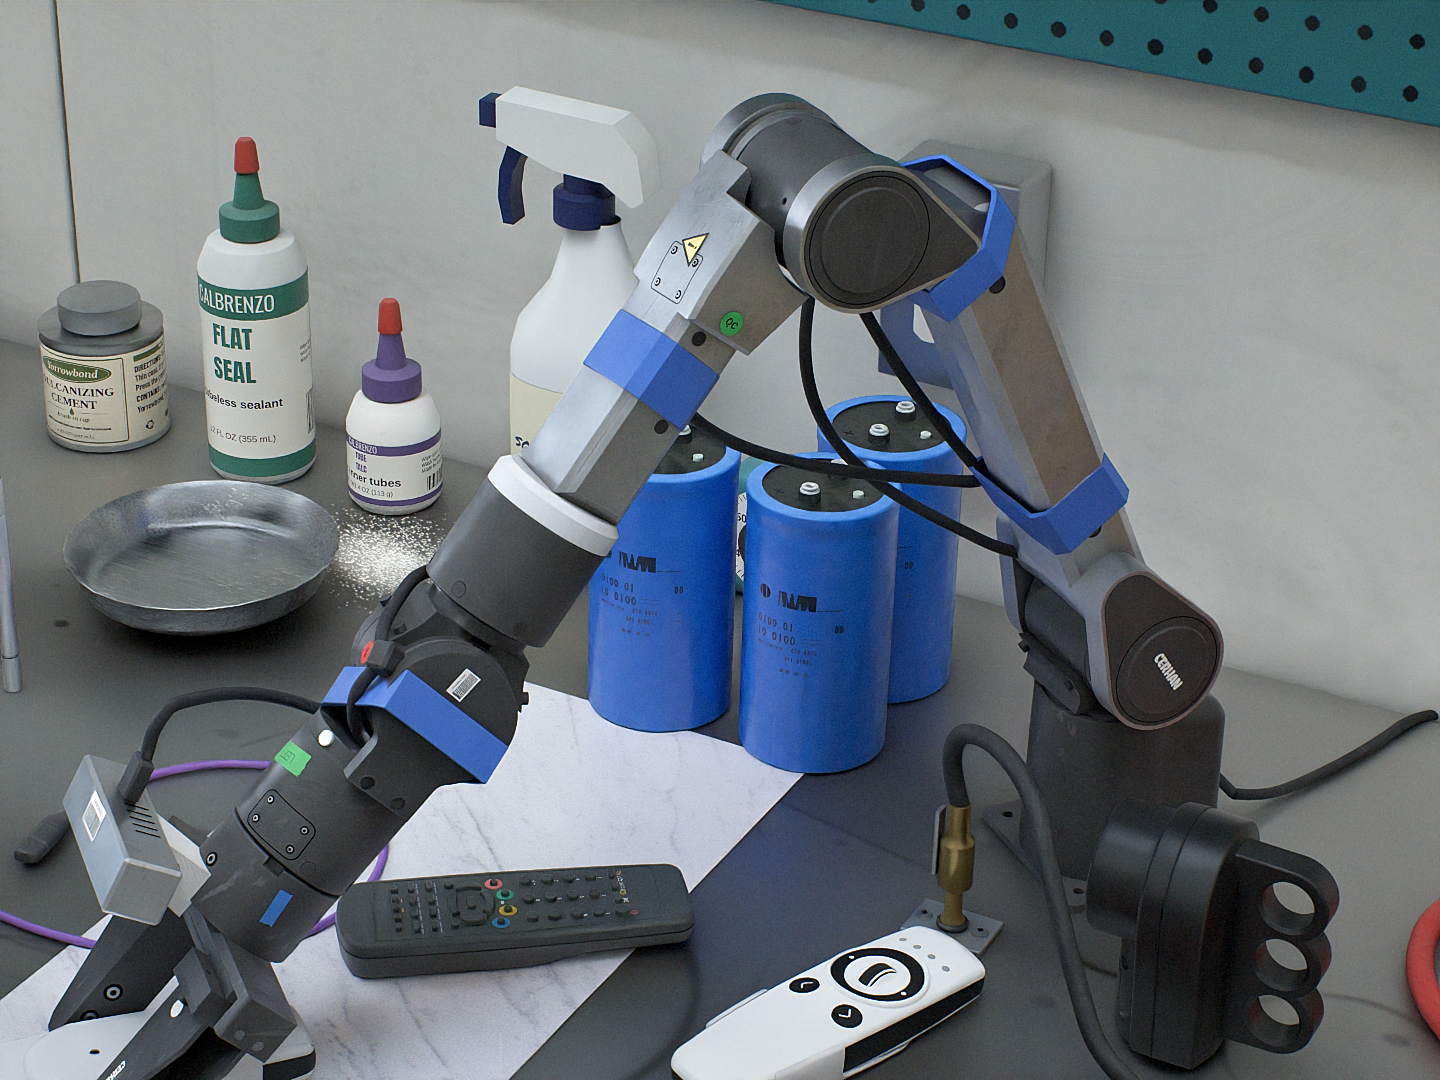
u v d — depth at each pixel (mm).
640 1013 1340
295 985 1351
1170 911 1264
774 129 1226
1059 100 1536
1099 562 1344
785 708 1500
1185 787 1428
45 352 1798
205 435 1837
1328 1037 1335
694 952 1381
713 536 1505
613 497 1221
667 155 1663
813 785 1507
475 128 1717
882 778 1514
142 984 1287
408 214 1765
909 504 1388
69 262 1909
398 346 1721
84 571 1645
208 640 1620
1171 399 1576
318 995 1345
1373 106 1437
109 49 1821
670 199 1673
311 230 1804
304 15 1741
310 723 1242
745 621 1505
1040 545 1354
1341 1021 1346
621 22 1642
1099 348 1584
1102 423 1601
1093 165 1542
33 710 1554
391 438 1724
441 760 1220
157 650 1610
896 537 1485
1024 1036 1331
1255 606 1603
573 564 1219
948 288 1221
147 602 1627
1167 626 1357
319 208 1794
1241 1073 1312
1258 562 1591
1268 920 1274
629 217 1691
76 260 1909
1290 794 1509
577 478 1212
